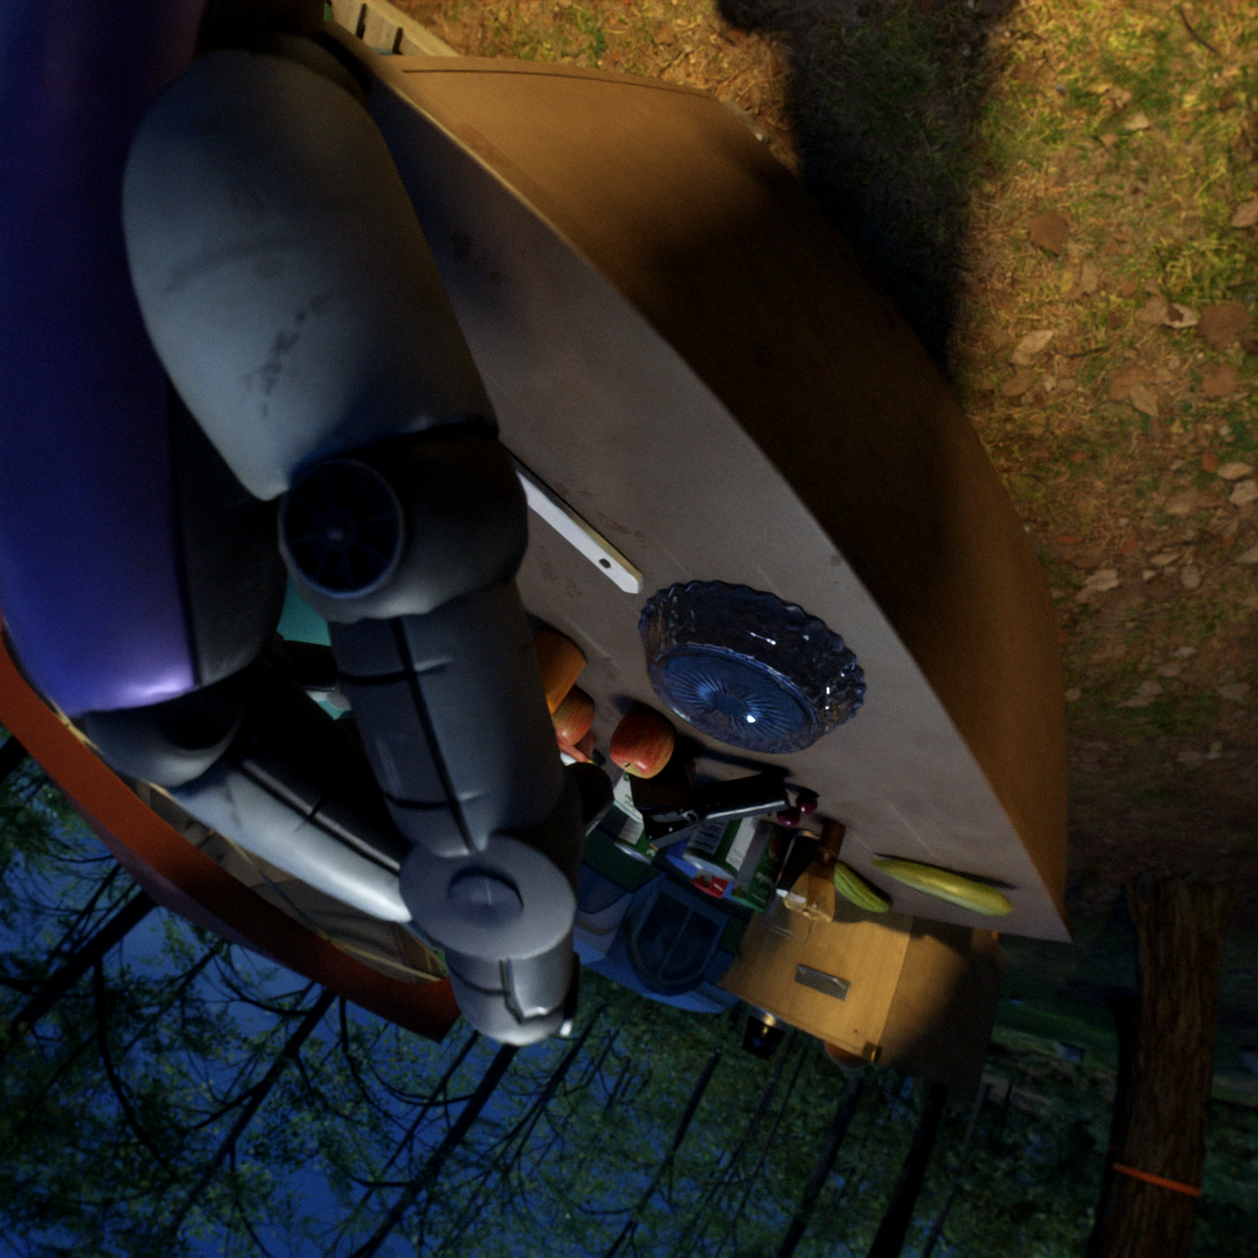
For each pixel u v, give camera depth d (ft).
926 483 1.411
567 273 0.726
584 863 22.250
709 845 1.730
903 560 1.109
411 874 0.210
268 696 0.221
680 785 1.671
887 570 1.036
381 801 0.265
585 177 0.876
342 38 0.573
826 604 0.932
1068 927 1.297
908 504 1.246
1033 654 1.797
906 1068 1.973
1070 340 1.978
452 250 0.801
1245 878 3.044
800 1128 34.788
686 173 1.181
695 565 1.076
